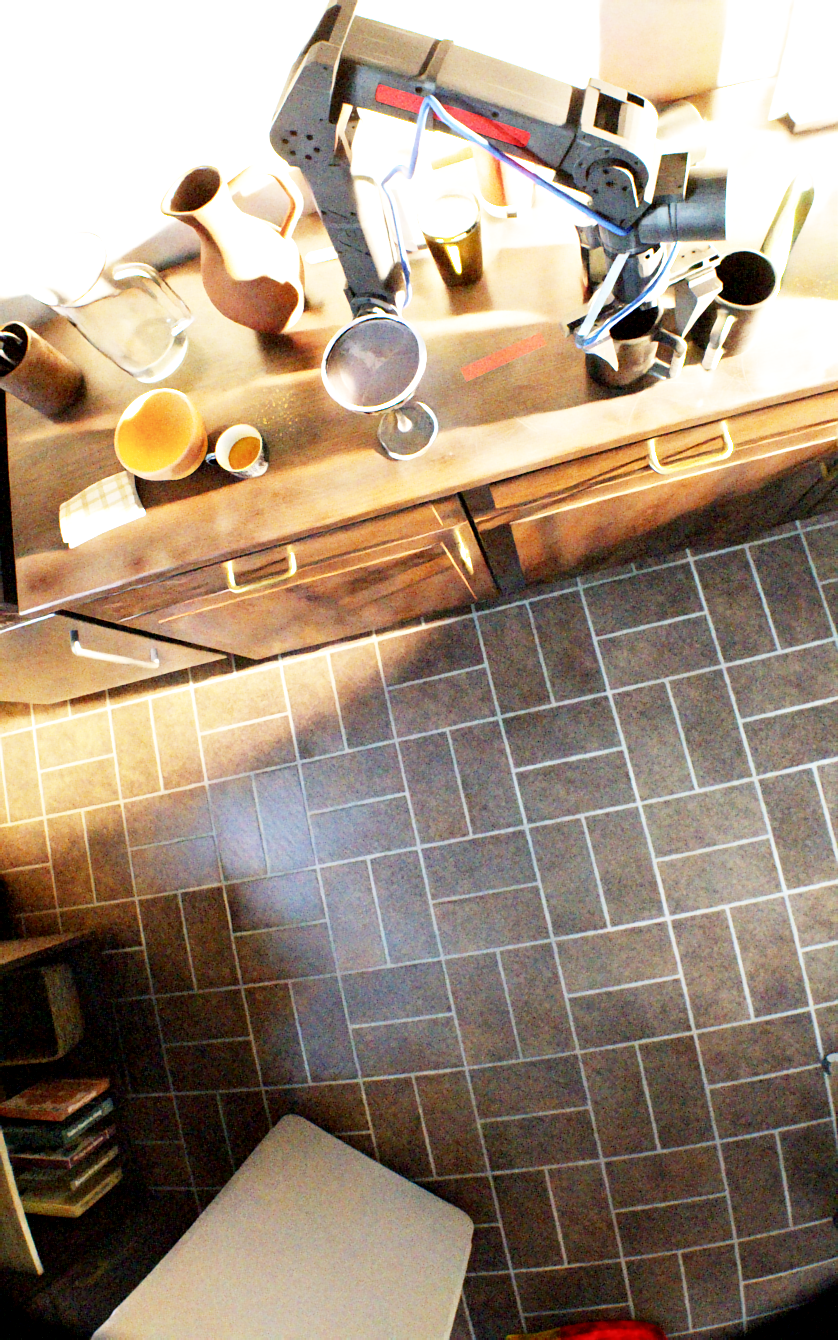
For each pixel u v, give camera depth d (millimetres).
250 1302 1015
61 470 979
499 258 874
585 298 839
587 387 821
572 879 1560
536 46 769
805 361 766
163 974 1744
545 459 823
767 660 1537
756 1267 1318
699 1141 1404
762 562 1571
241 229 765
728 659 1557
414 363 701
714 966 1462
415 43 458
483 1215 1477
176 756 1829
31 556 968
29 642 1241
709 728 1543
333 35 443
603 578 1648
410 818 1664
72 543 945
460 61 463
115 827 1838
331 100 476
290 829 1727
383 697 1725
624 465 923
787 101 779
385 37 455
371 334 718
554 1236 1434
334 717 1746
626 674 1603
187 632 1299
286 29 692
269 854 1729
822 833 1454
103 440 970
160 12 636
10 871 1894
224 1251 1108
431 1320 1115
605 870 1547
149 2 621
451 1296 1196
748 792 1503
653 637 1602
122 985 1765
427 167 787
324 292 925
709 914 1482
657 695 1580
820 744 1483
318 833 1709
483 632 1694
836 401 842
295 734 1763
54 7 592
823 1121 1351
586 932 1535
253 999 1681
